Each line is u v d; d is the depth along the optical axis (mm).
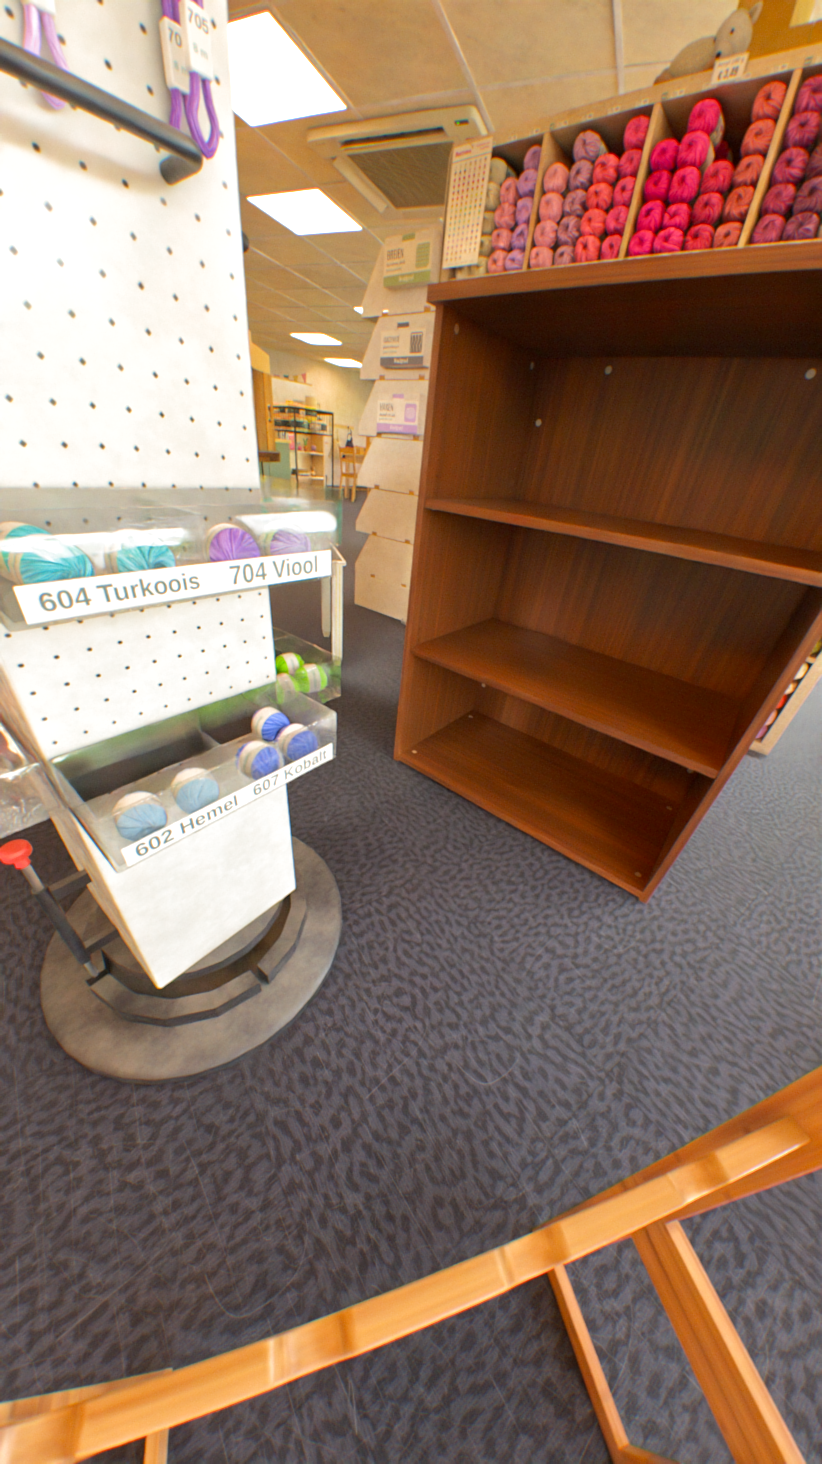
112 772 444
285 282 4375
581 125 1278
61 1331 435
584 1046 735
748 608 995
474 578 1251
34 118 234
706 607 1047
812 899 1053
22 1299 449
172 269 313
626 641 1196
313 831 1096
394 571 2422
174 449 365
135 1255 489
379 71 1750
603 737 1348
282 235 3339
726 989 841
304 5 1484
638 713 952
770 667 866
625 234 1314
